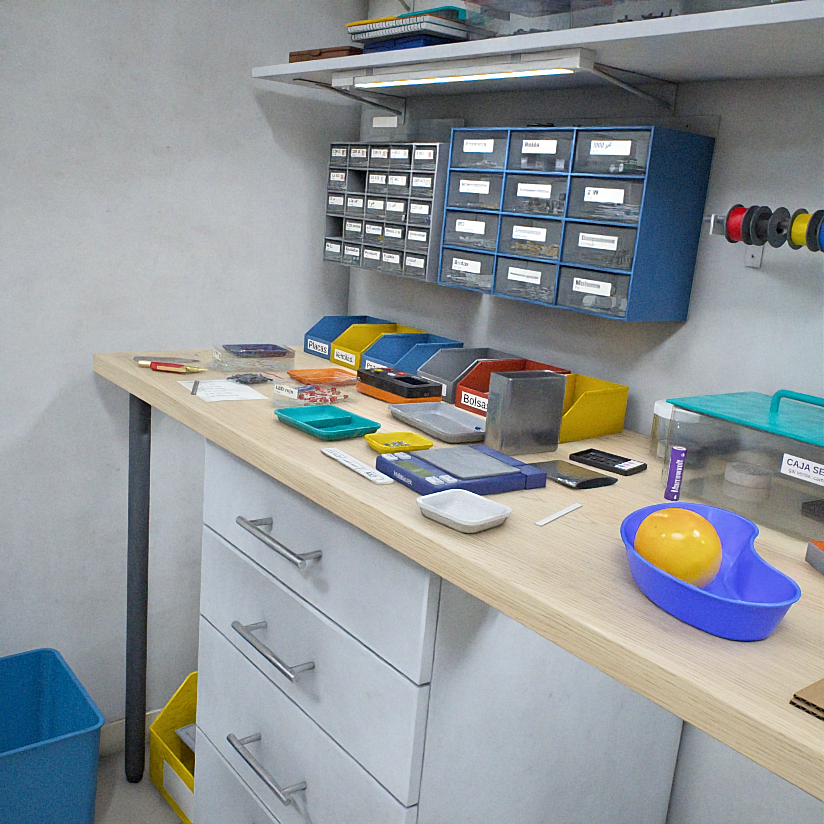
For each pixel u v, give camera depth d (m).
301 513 1.158
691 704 0.662
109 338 1.722
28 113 1.541
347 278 2.028
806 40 0.949
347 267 2.021
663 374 1.376
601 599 0.788
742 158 1.244
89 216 1.645
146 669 1.947
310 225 1.936
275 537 1.219
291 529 1.182
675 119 1.320
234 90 1.759
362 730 1.082
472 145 1.464
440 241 1.582
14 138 1.537
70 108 1.581
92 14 1.567
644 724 1.300
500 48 1.182
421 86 1.618
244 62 1.758
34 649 1.778
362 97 1.939
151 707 1.977
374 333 1.828
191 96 1.709
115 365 1.571
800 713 0.630
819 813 1.228
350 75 1.489
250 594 1.292
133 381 1.505
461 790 1.072
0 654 1.738
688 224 1.278
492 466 1.082
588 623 0.740
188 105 1.710
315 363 1.751
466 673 1.026
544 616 0.777
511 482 1.061
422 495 1.021
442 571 0.884
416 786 1.023
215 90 1.735
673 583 0.746
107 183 1.651
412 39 1.390
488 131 1.460
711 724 0.650
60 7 1.533
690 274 1.309
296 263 1.937
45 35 1.529
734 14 0.915
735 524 0.917
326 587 1.123
